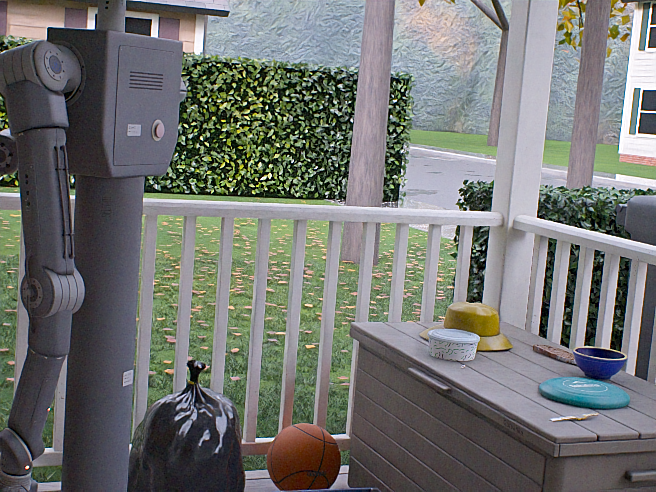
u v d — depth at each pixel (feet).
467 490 9.295
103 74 7.350
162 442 10.120
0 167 8.926
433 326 11.232
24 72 7.034
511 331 11.759
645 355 12.117
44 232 7.053
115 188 7.767
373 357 11.140
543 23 12.201
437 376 9.753
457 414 9.488
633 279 10.519
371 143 28.186
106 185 7.750
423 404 10.087
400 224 12.080
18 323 10.696
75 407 7.996
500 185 12.570
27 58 7.020
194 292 22.606
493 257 12.676
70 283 7.118
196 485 10.116
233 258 27.548
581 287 11.303
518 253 12.531
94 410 7.964
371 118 28.143
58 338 7.132
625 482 8.381
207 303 21.617
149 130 7.906
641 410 8.941
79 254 7.872
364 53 28.164
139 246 8.025
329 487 11.305
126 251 7.886
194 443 10.120
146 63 7.764
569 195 13.298
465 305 10.942
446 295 24.770
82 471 8.027
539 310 12.174
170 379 15.766
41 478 11.513
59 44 7.464
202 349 17.718
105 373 7.942
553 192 13.407
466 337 10.218
